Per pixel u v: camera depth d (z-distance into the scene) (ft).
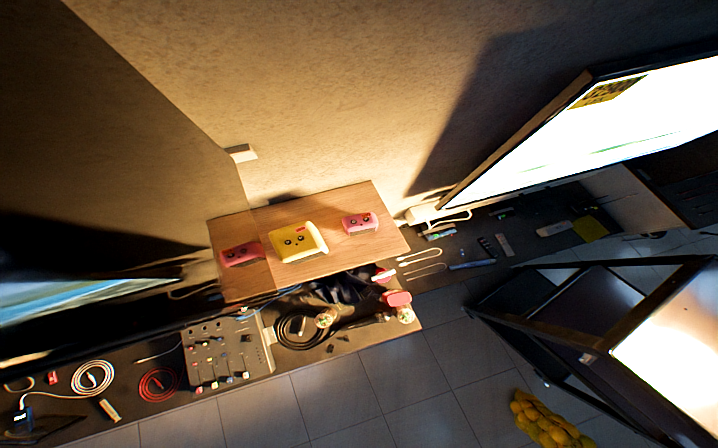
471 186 1.899
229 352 2.570
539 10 0.831
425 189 2.668
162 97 0.539
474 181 1.777
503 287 5.012
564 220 4.213
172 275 0.330
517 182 2.279
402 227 3.907
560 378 4.423
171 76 0.698
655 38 1.171
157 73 0.680
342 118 1.095
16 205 0.199
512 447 4.531
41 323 0.181
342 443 4.536
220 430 4.597
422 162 1.877
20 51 0.263
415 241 4.212
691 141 3.235
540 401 4.505
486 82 1.135
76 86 0.316
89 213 0.256
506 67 1.071
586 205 4.391
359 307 2.903
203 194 0.521
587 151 1.851
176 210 0.404
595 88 0.896
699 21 1.139
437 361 5.054
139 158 0.372
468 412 4.728
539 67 1.137
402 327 2.824
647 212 3.968
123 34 0.572
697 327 2.252
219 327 2.661
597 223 4.351
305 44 0.718
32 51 0.277
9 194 0.198
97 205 0.269
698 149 3.208
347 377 4.934
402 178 2.106
